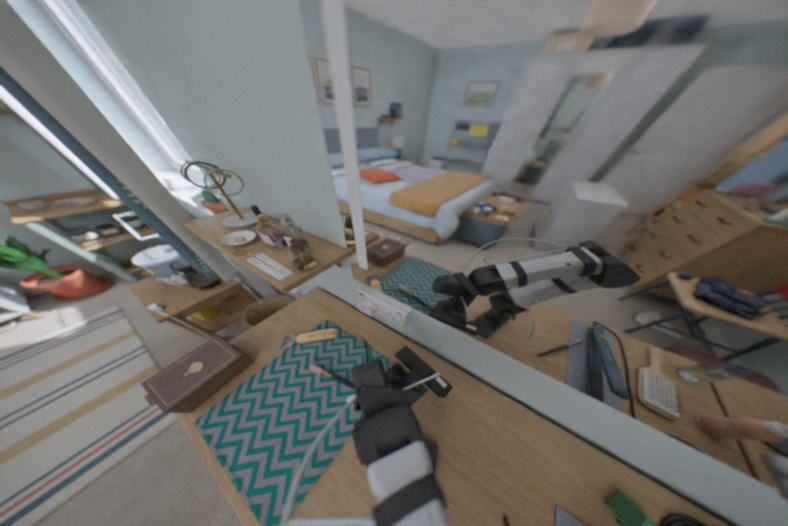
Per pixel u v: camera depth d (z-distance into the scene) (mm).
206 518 720
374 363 341
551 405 434
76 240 1418
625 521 340
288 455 397
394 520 169
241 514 339
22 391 1000
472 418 459
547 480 385
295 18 195
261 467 382
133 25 335
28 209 1192
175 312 913
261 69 256
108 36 400
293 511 342
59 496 744
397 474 199
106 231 1439
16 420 911
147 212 493
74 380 1047
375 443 231
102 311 1392
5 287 1309
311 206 417
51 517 709
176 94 408
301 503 351
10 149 1145
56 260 1471
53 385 1026
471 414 465
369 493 363
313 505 350
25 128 1146
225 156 476
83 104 347
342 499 357
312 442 413
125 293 1527
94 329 1279
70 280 1379
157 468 812
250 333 606
